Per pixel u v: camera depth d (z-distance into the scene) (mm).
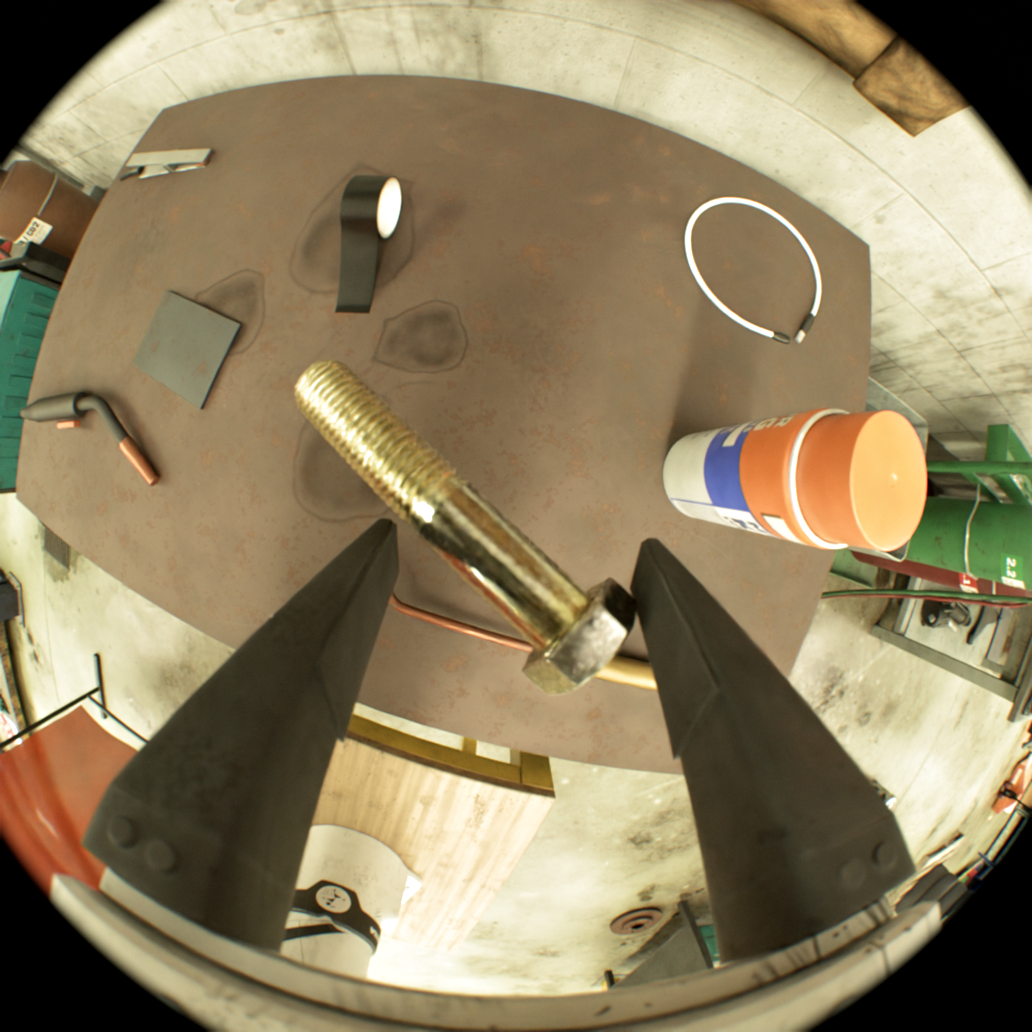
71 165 458
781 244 388
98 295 375
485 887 407
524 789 402
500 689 414
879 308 563
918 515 159
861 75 137
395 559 113
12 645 1316
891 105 140
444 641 410
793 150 349
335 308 388
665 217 386
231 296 384
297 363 391
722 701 62
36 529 1278
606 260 389
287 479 398
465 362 394
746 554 409
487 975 1480
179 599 404
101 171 554
